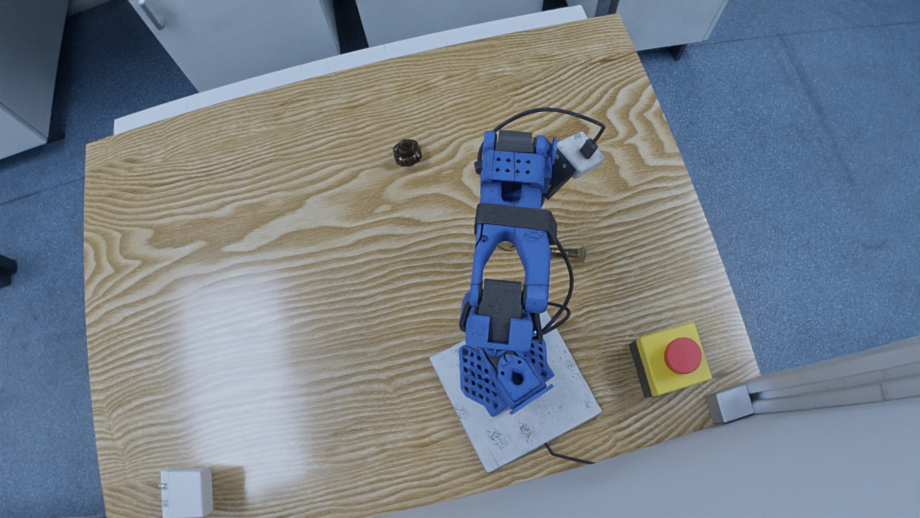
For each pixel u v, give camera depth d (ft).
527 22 2.663
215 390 2.156
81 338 4.852
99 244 2.368
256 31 4.649
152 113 2.584
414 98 2.534
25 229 5.231
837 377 1.413
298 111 2.536
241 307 2.260
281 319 2.240
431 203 2.373
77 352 4.810
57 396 4.680
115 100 5.669
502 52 2.599
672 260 2.265
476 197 2.375
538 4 5.324
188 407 2.137
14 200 5.346
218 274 2.306
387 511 2.002
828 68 5.524
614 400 2.103
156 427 2.113
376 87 2.560
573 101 2.506
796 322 4.701
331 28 4.993
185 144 2.508
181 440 2.096
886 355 1.192
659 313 2.200
